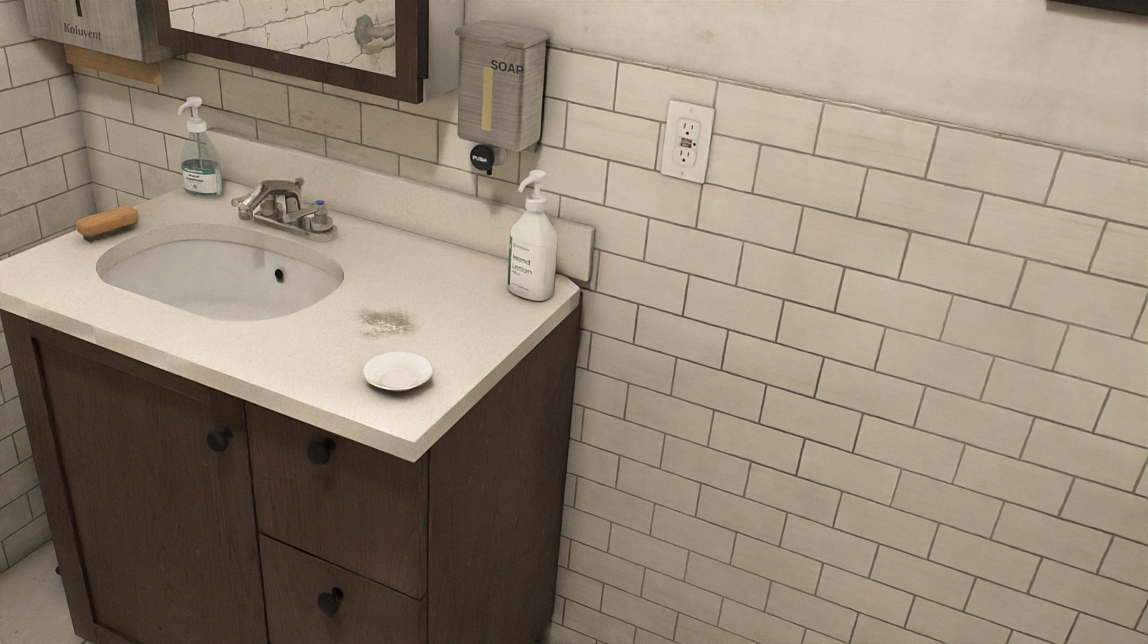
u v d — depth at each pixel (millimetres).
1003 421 1413
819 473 1578
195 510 1504
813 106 1341
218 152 1808
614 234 1554
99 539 1658
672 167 1459
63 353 1479
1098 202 1241
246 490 1416
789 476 1605
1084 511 1418
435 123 1608
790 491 1616
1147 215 1224
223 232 1668
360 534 1349
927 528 1538
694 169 1446
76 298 1408
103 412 1499
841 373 1489
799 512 1626
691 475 1687
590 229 1551
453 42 1496
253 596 1521
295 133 1739
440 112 1595
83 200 2010
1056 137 1237
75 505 1645
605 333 1639
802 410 1544
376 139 1671
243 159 1789
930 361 1422
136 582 1665
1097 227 1254
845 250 1406
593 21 1429
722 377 1580
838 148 1350
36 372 1516
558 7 1443
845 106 1323
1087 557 1446
